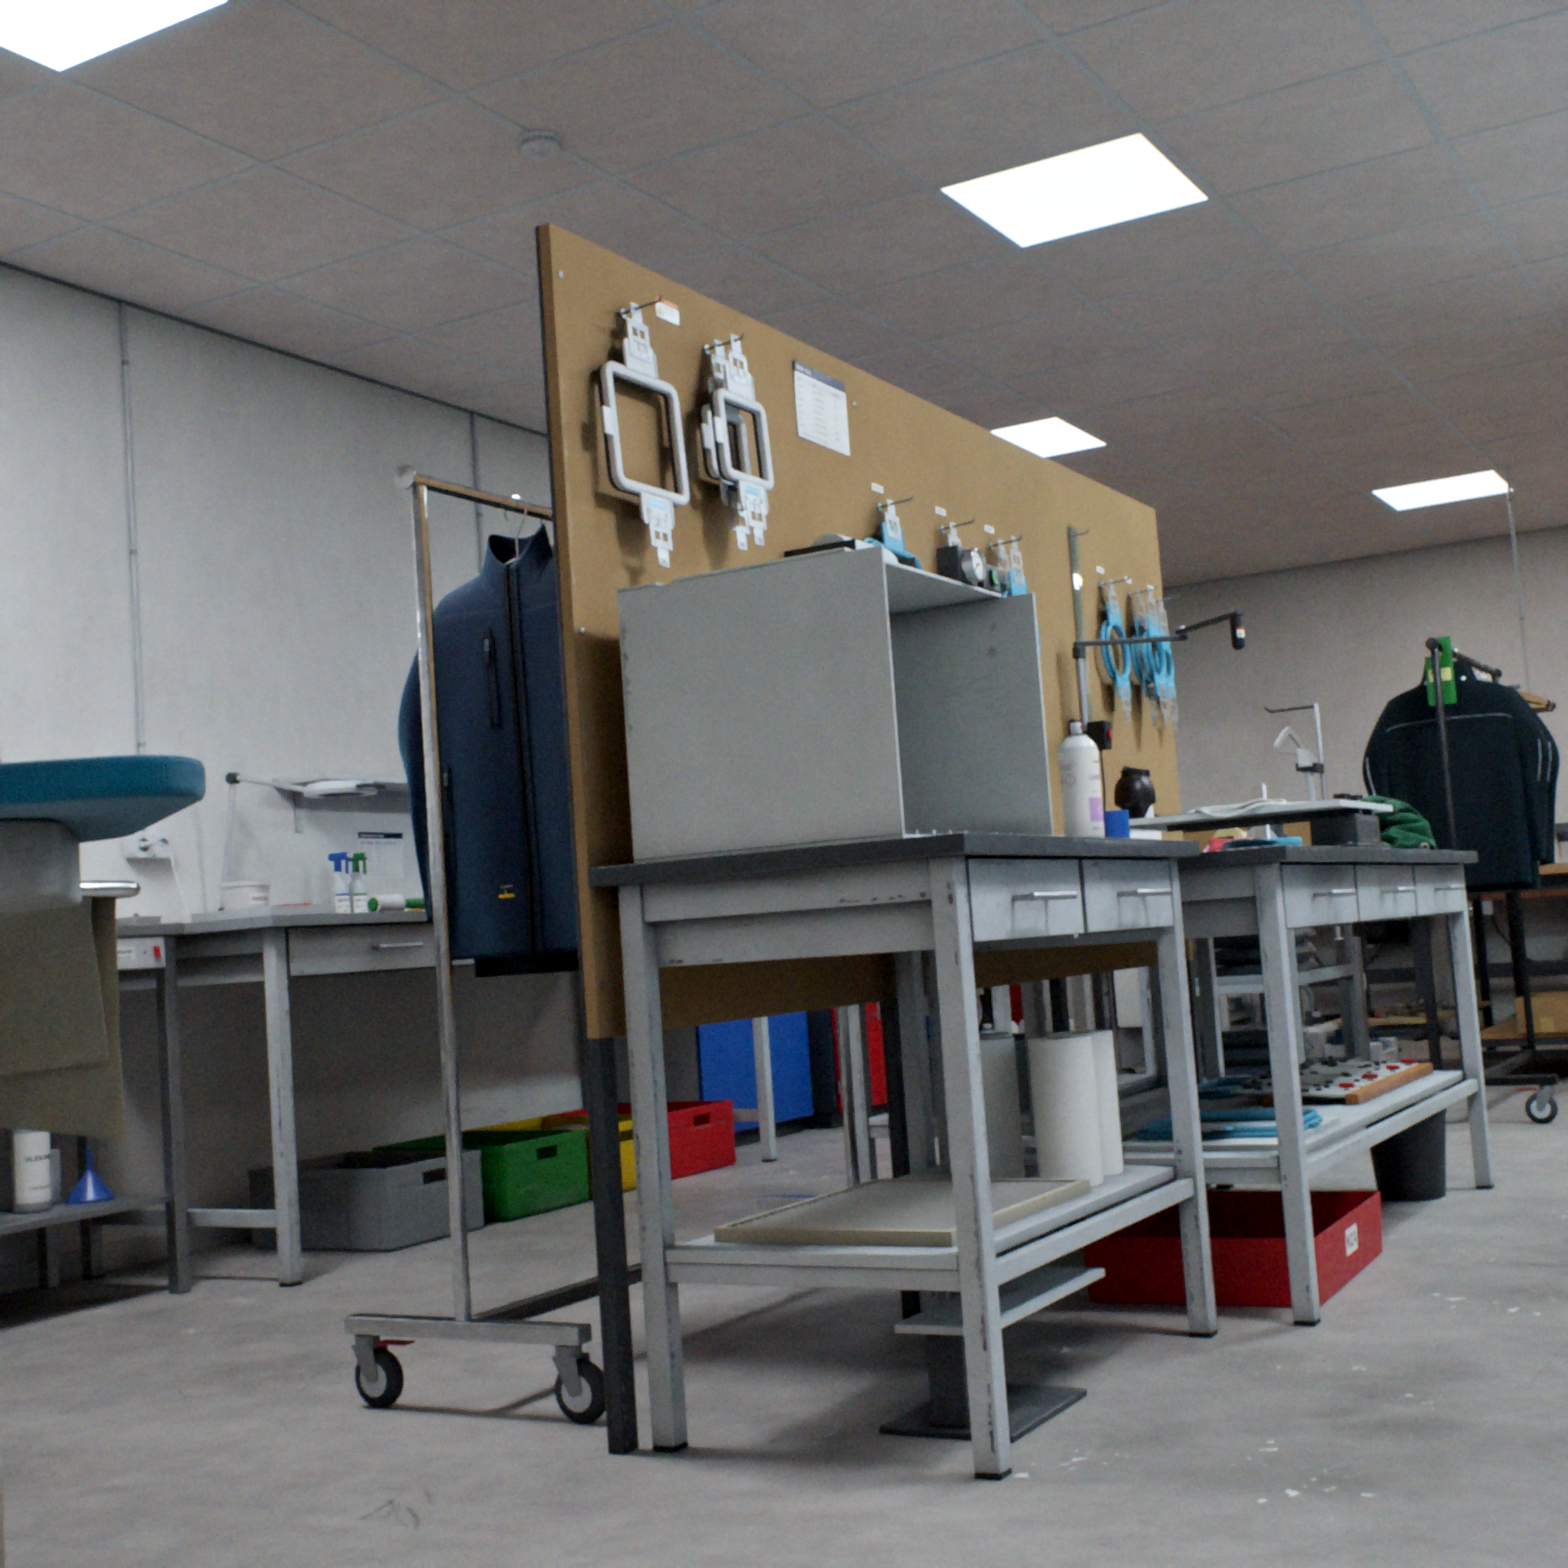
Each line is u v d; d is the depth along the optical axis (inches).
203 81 166.75
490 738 140.98
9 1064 68.02
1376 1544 89.19
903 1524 97.17
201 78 166.18
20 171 182.33
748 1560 93.16
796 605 111.37
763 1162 263.40
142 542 218.76
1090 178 202.35
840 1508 100.64
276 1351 153.57
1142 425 304.84
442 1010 129.24
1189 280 236.58
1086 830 126.68
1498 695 254.96
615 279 126.19
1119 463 329.03
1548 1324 132.01
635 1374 136.11
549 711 138.22
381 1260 198.09
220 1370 147.57
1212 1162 140.64
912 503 162.11
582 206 200.27
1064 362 267.75
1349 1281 151.90
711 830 113.72
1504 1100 277.22
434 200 196.07
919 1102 146.75
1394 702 262.10
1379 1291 147.18
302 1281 187.97
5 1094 69.58
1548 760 251.94
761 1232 114.69
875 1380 129.17
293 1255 185.57
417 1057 249.94
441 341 240.31
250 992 226.09
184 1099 215.96
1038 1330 141.56
